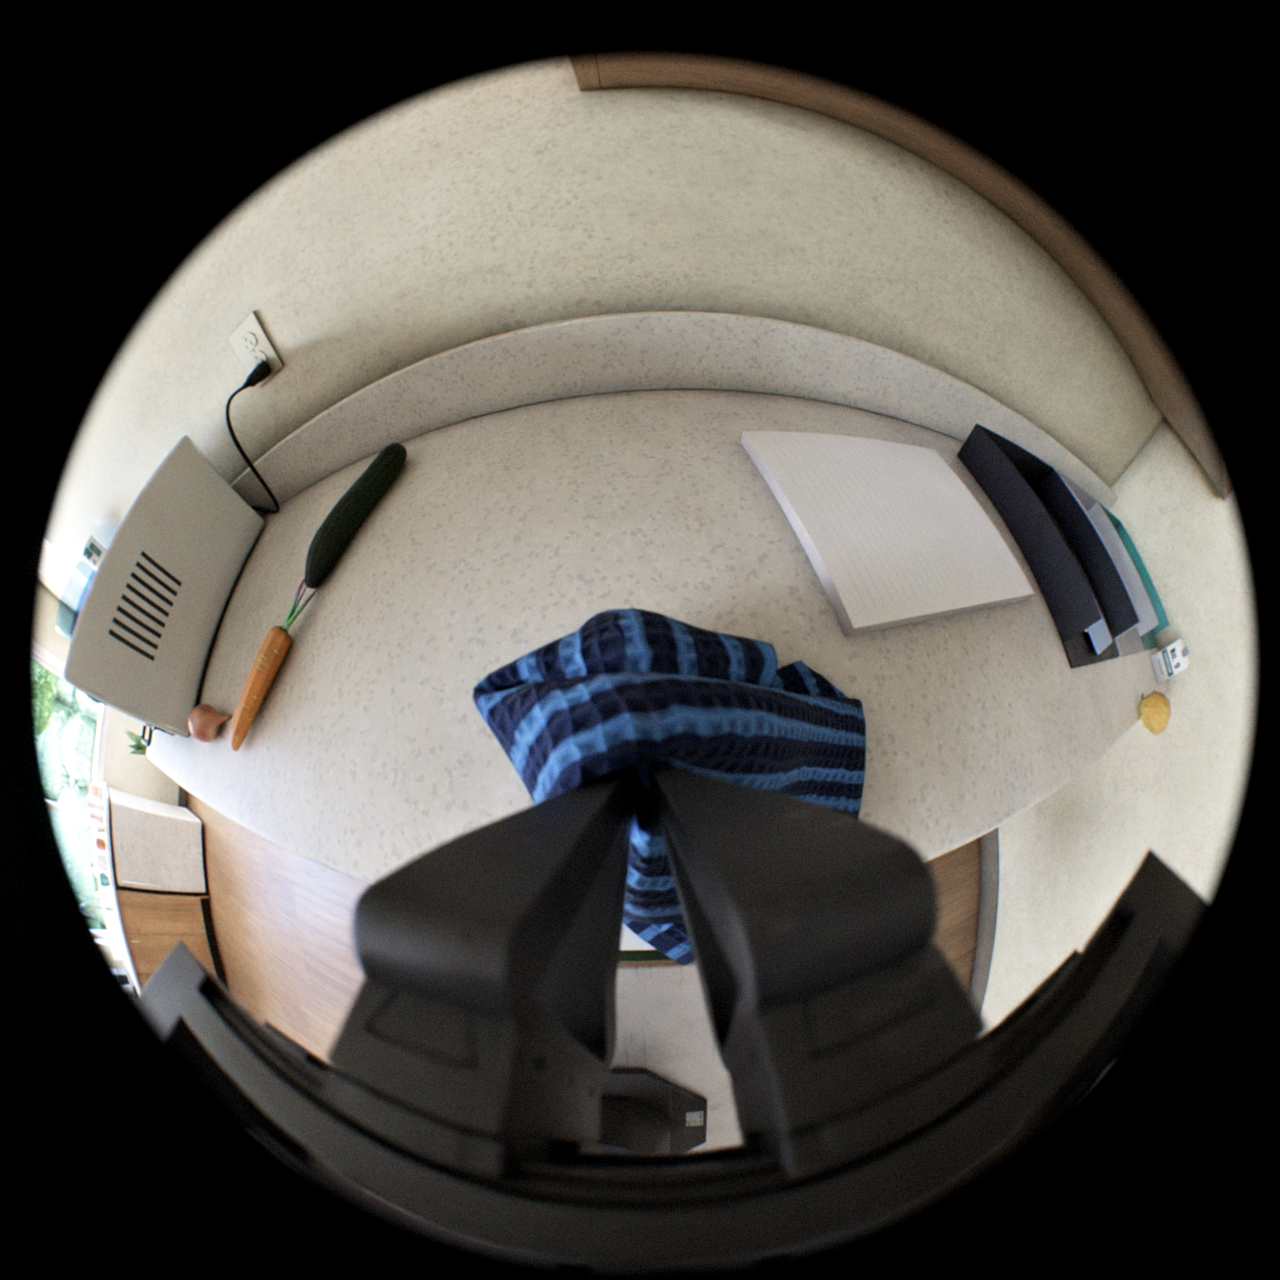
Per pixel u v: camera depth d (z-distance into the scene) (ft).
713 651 0.359
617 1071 0.584
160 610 0.434
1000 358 0.603
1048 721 0.555
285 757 0.607
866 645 0.667
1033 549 0.718
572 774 0.242
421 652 0.701
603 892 0.199
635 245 0.587
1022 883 1.856
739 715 0.297
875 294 0.620
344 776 0.594
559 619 0.714
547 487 0.877
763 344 0.875
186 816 2.393
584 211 0.438
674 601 0.719
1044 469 0.825
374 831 0.550
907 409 1.005
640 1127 0.391
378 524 0.893
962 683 0.621
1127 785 0.801
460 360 0.841
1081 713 0.542
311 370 0.657
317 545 0.743
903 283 0.520
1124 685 0.538
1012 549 0.789
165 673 0.477
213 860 2.548
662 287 0.755
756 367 0.973
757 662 0.377
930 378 0.817
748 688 0.325
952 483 0.843
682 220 0.487
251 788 0.566
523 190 0.312
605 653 0.330
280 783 0.579
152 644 0.397
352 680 0.683
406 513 0.895
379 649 0.711
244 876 2.600
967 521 0.769
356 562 0.836
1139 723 0.766
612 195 0.385
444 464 0.981
